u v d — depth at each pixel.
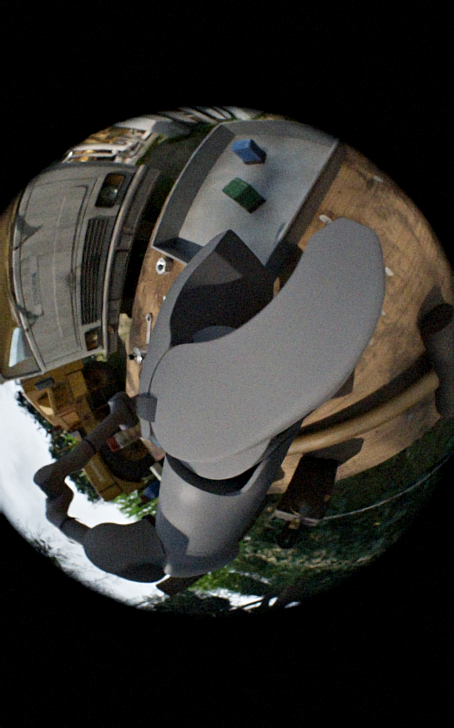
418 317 0.057
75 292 1.039
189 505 0.052
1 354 0.733
